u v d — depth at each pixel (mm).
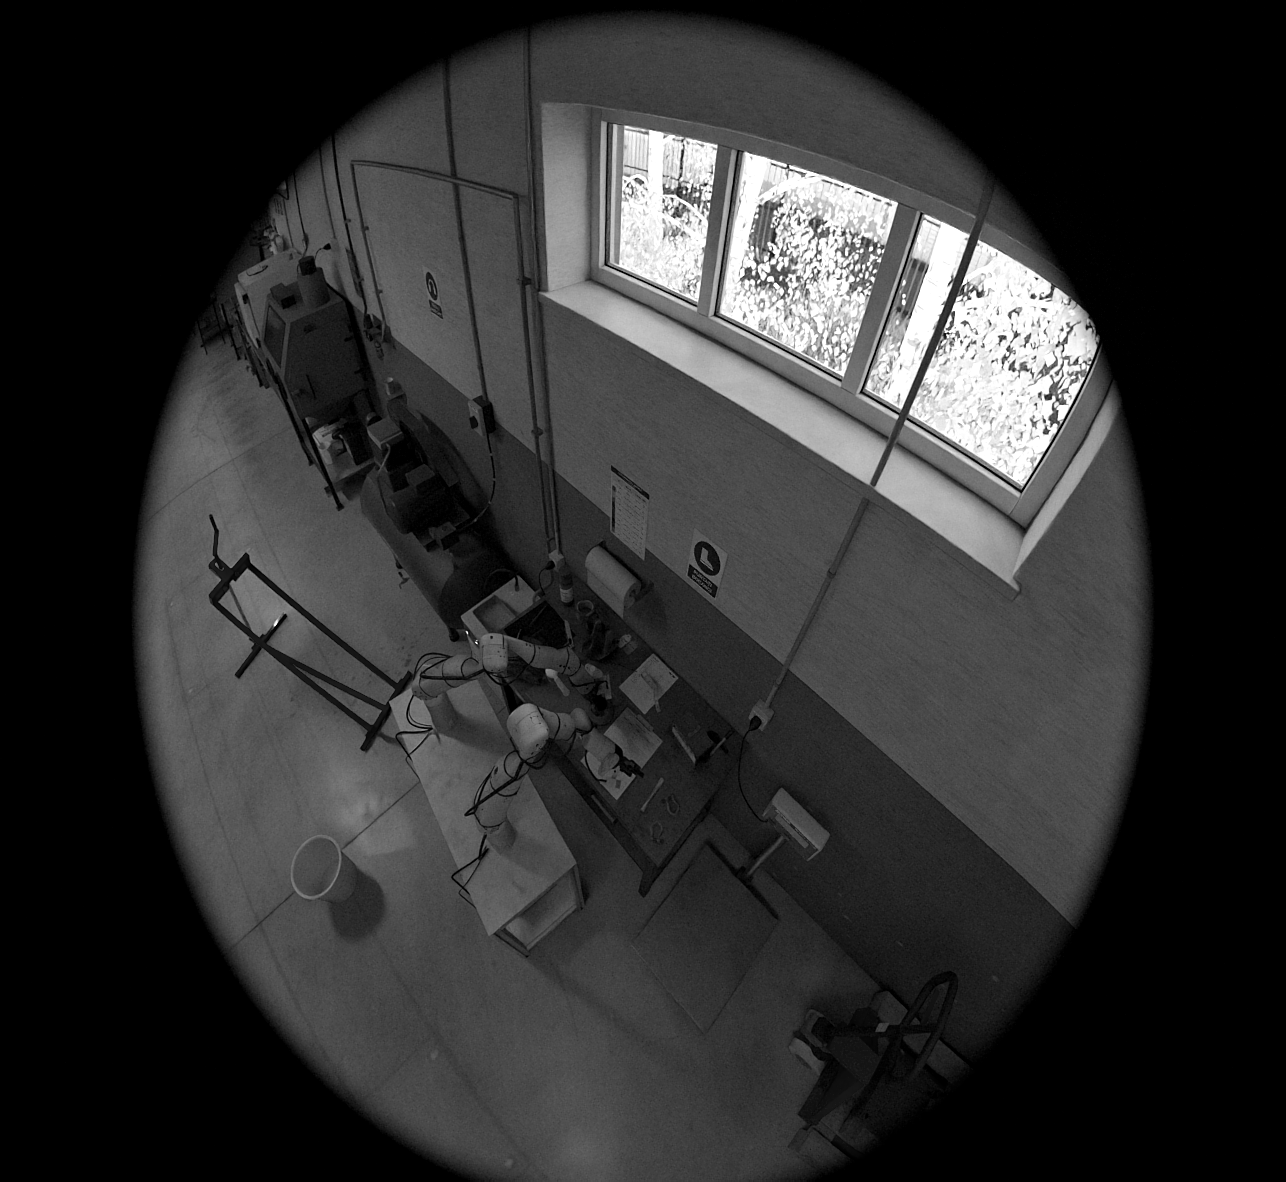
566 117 1225
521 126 1236
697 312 1384
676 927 2194
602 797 1794
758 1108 1838
